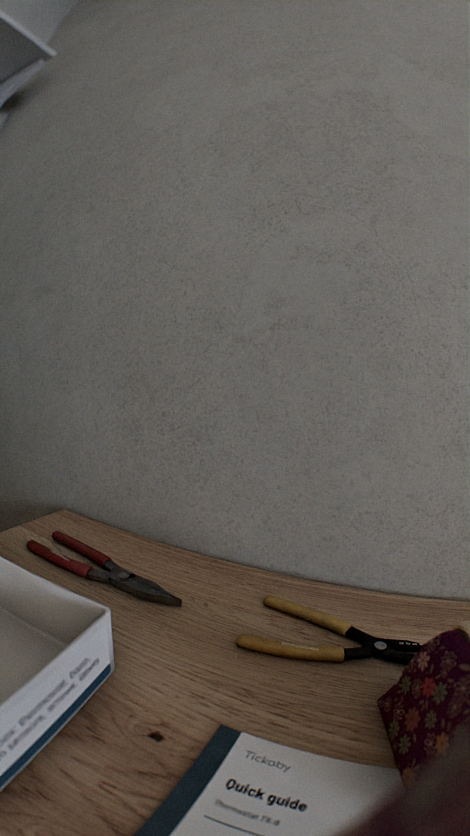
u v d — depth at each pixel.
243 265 0.392
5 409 0.548
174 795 0.110
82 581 0.314
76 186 0.472
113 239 0.450
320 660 0.235
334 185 0.347
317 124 0.343
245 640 0.250
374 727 0.162
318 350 0.372
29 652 0.196
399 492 0.353
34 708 0.120
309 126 0.347
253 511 0.409
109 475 0.475
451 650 0.145
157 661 0.224
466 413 0.323
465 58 0.246
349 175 0.340
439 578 0.339
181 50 0.392
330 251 0.358
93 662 0.177
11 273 0.531
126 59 0.431
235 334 0.401
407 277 0.333
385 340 0.347
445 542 0.336
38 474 0.527
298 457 0.387
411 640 0.256
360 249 0.347
